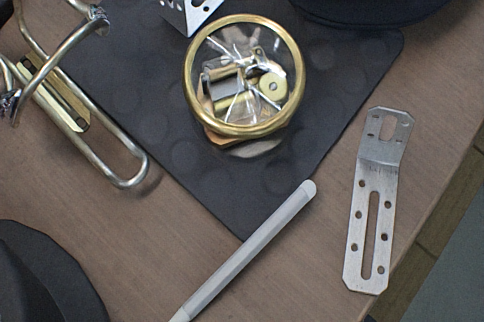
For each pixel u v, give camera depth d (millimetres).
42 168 457
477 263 1057
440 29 501
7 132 469
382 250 428
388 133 465
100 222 441
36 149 463
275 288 422
